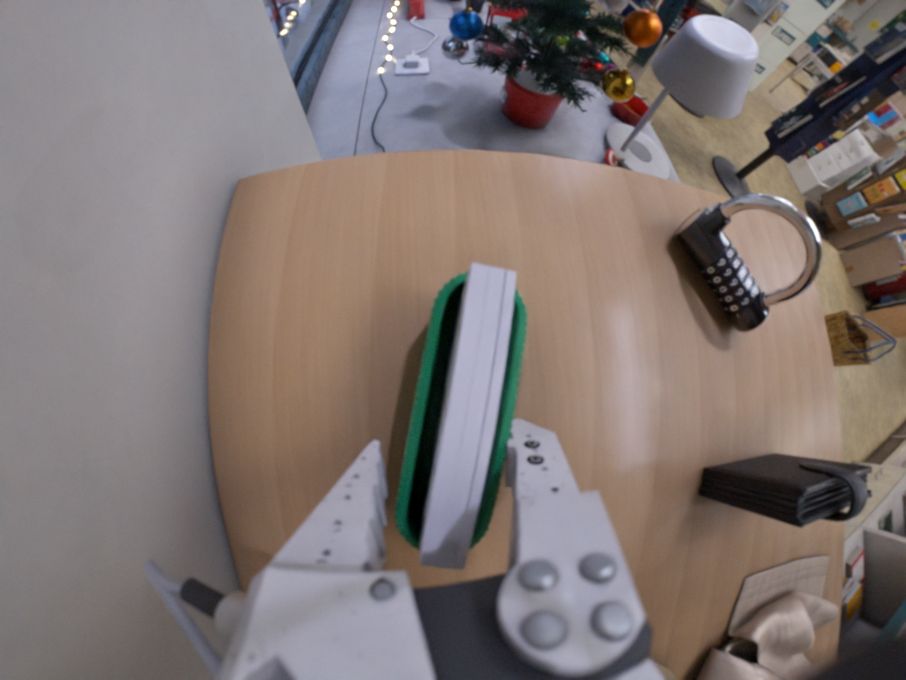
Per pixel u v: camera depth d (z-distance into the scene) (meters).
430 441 0.123
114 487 0.055
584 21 0.287
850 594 0.377
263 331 0.129
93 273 0.057
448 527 0.072
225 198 0.142
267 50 0.145
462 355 0.083
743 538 0.117
